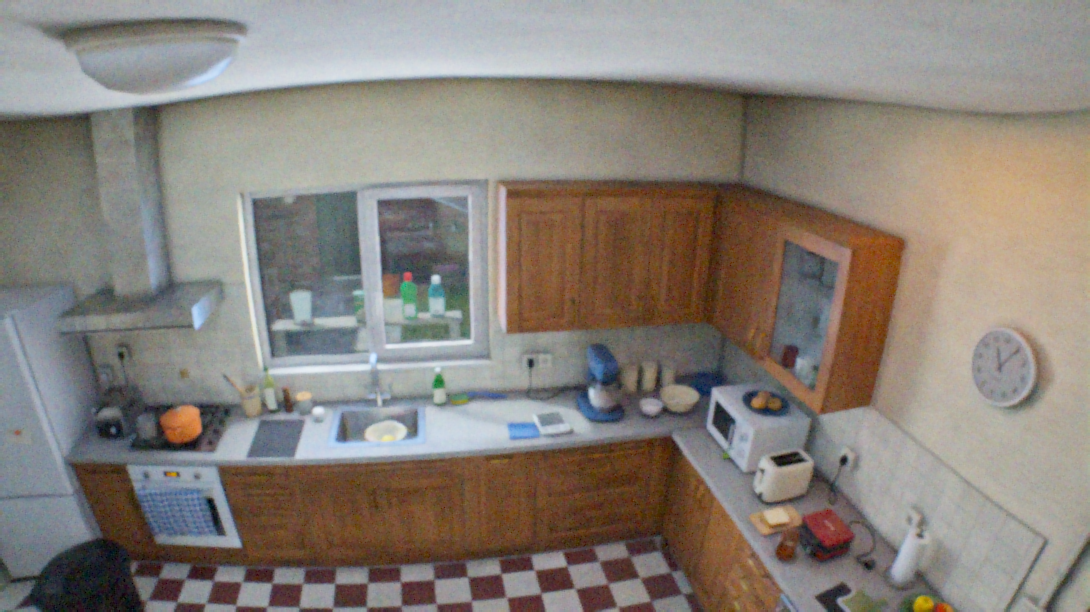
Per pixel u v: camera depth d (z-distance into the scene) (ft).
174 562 9.841
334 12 2.570
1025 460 4.820
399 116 9.518
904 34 2.144
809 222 7.344
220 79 5.563
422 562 10.812
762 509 8.041
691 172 10.846
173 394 10.344
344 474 9.578
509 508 10.437
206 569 9.911
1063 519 4.456
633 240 9.970
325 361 11.075
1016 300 4.934
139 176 8.050
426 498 10.031
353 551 10.179
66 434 8.493
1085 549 4.313
